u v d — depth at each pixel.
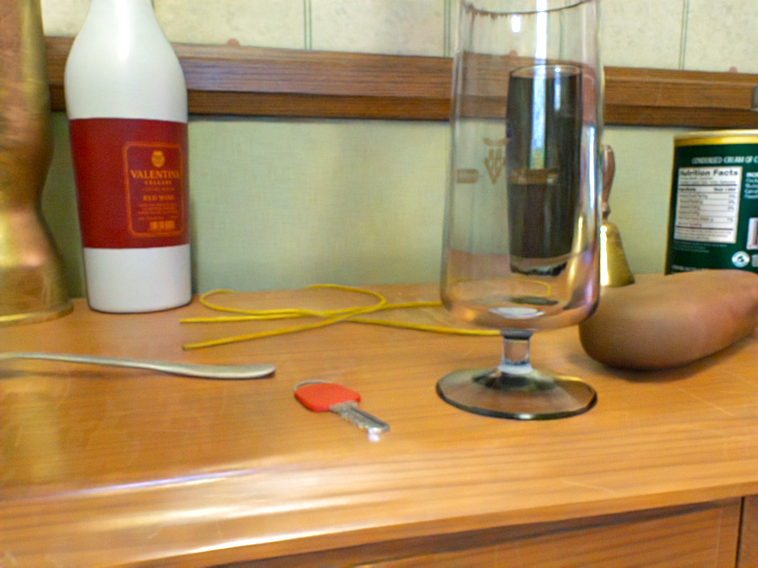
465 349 0.349
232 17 0.544
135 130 0.422
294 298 0.505
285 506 0.202
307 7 0.558
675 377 0.298
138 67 0.417
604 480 0.224
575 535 0.242
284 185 0.578
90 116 0.418
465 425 0.240
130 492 0.194
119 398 0.271
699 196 0.437
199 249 0.567
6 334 0.386
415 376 0.301
